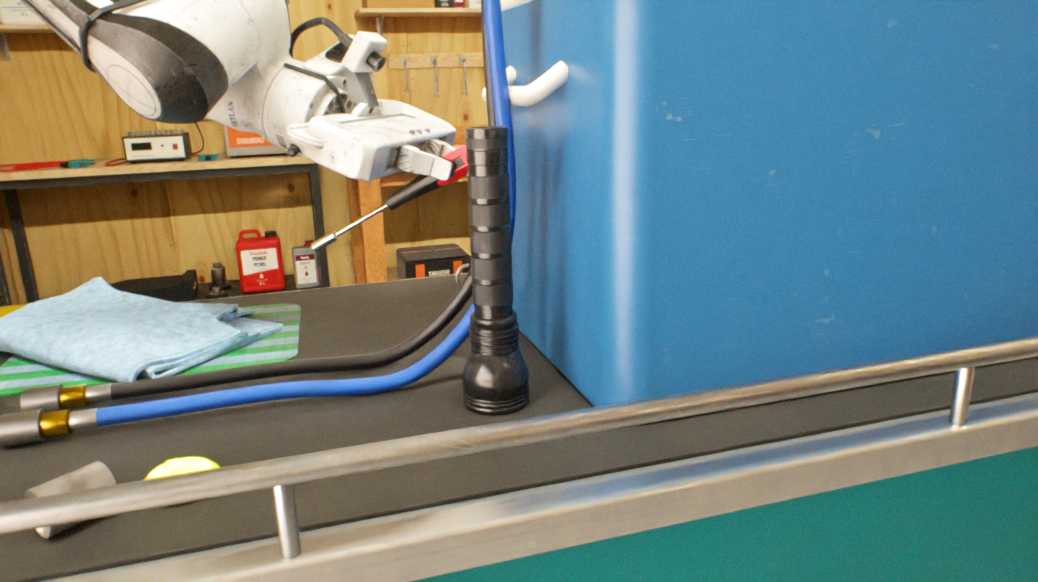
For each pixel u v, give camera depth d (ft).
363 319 2.797
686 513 1.648
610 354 1.852
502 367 1.939
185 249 11.781
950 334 2.106
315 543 1.455
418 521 1.518
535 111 2.174
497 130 1.802
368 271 10.380
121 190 11.299
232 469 1.343
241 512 1.545
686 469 1.688
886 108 1.849
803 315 1.934
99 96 10.901
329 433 1.886
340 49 2.409
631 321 1.801
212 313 2.647
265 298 3.115
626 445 1.780
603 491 1.608
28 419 1.845
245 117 2.377
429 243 12.936
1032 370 2.149
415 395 2.101
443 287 3.204
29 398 1.994
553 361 2.257
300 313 2.891
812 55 1.749
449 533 1.483
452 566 1.502
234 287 11.493
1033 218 2.088
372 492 1.606
